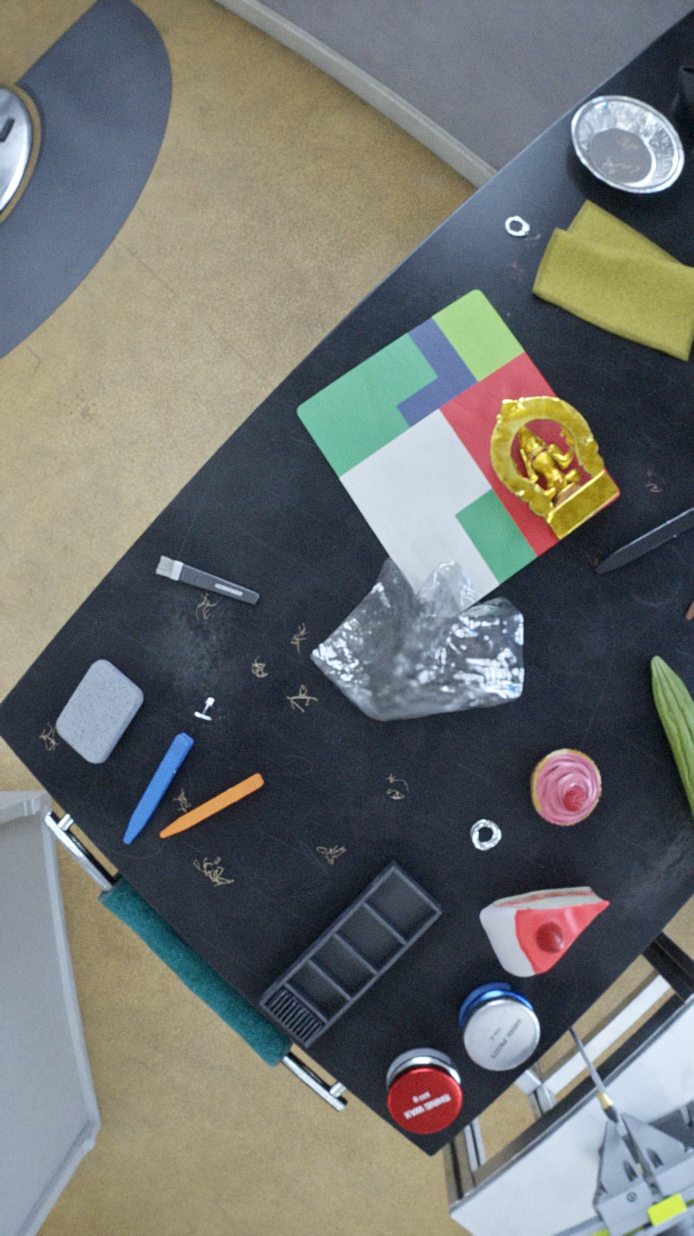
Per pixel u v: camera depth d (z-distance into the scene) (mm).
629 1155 542
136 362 1627
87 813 730
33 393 1626
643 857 723
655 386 751
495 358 750
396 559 739
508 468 716
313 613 740
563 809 669
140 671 738
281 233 1642
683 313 749
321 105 1663
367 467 745
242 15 1675
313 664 737
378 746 732
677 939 1545
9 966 1299
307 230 1642
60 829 830
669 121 770
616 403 750
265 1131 1525
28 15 1699
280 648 738
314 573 742
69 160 1650
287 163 1654
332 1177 1517
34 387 1626
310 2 1461
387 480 744
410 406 748
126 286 1638
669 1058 753
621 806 727
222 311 1632
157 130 1657
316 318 1629
